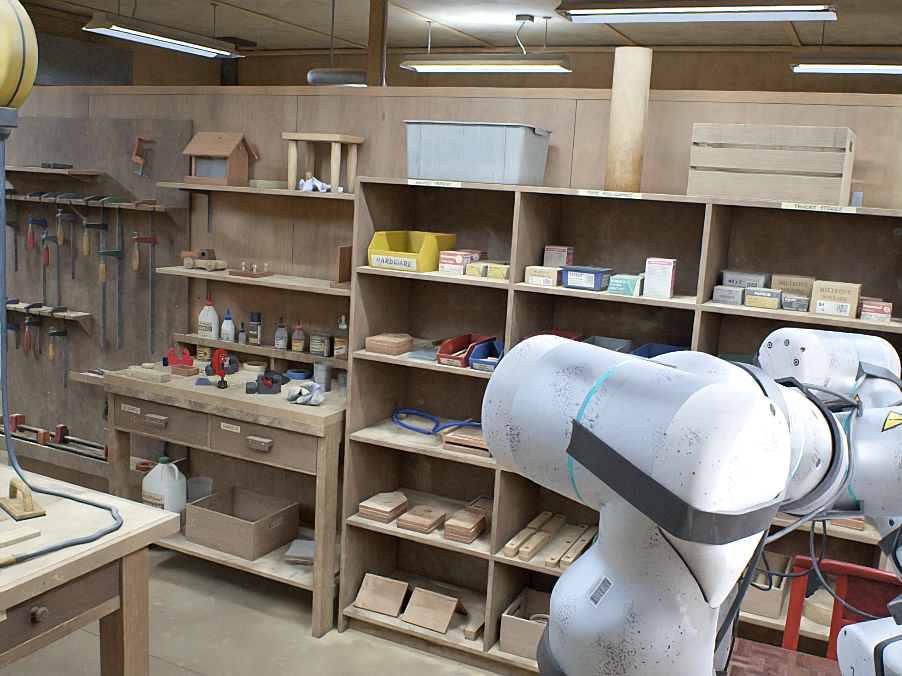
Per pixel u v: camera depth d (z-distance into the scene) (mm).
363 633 3440
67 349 4489
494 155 2974
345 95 3623
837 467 714
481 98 3370
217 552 3619
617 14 4167
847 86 6380
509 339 2967
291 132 3759
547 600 3345
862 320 2539
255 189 3572
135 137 4114
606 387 532
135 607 2254
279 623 3476
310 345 3735
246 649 3268
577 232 3265
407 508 3495
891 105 2776
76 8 6711
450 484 3633
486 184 2930
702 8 3925
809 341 1148
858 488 787
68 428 4561
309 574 3472
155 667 3107
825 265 2913
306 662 3207
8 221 4430
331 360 3655
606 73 7126
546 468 557
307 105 3707
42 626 2002
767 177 2605
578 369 554
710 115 3019
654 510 488
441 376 3586
